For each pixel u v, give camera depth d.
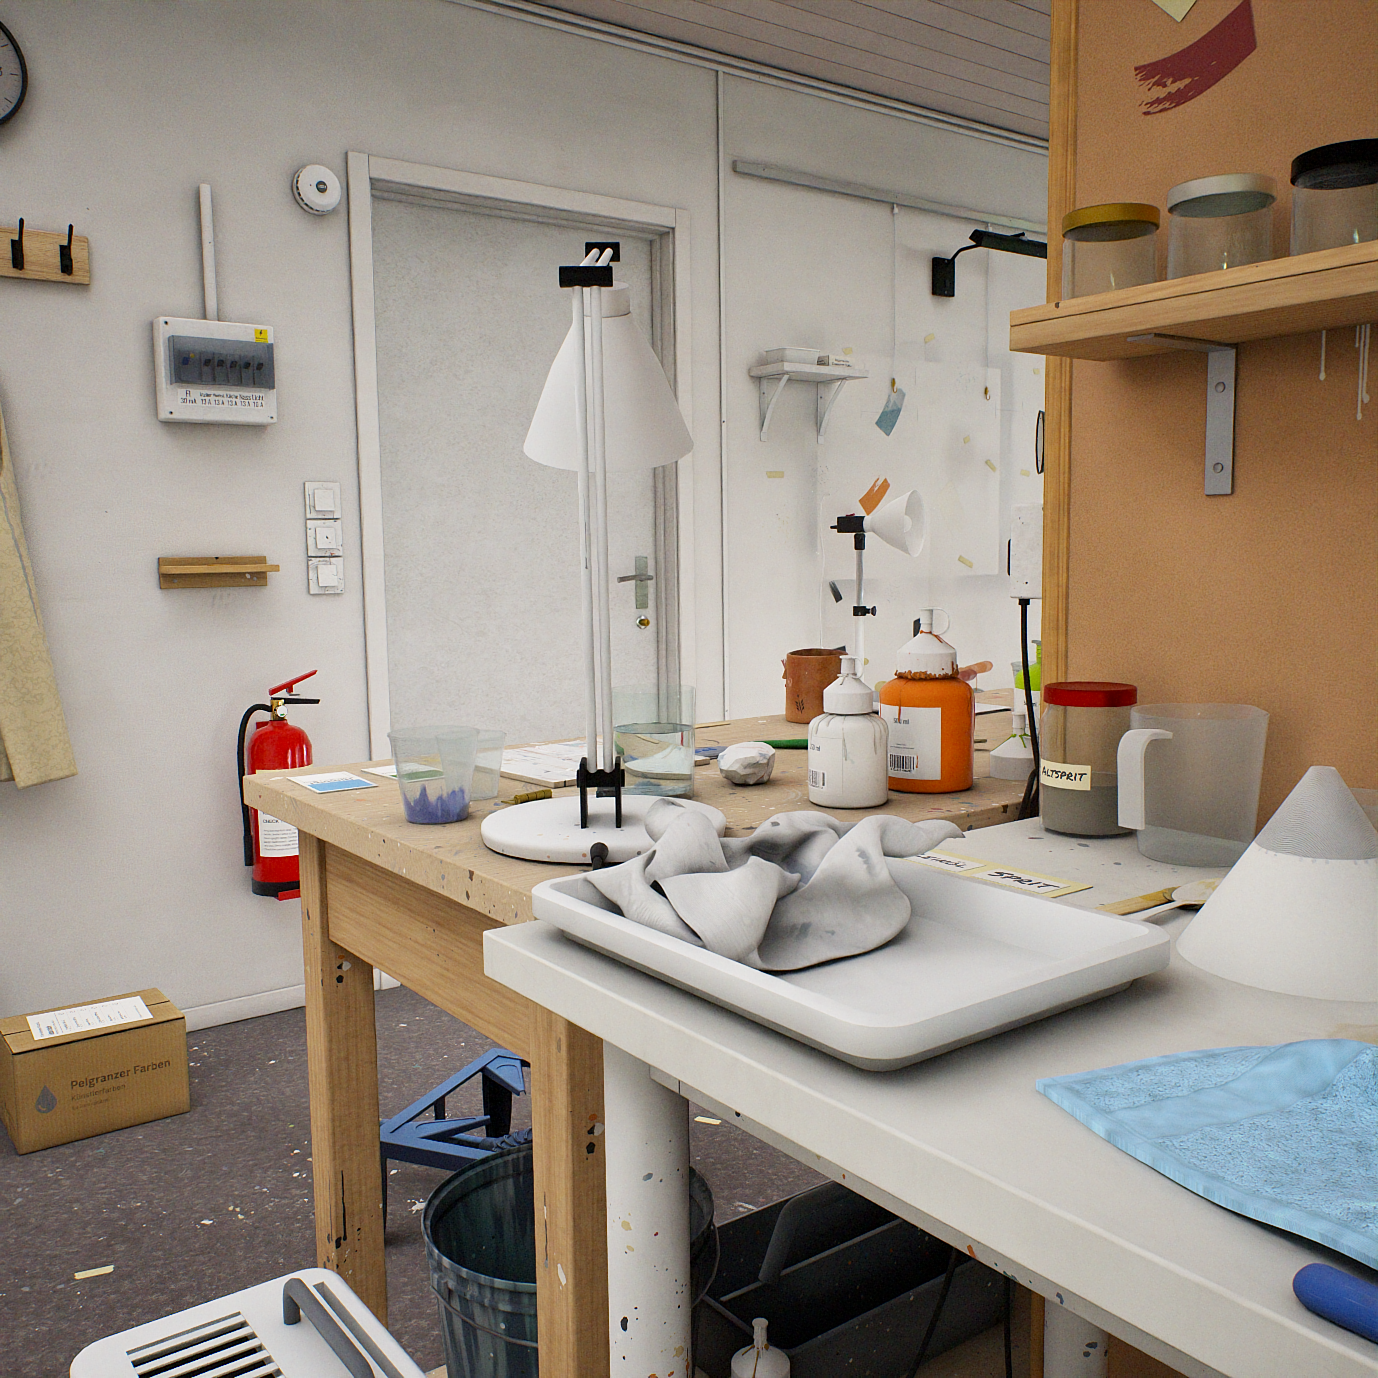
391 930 1.183
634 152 3.576
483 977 1.040
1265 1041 0.596
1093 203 1.063
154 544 2.912
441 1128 2.117
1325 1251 0.420
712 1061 0.604
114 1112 2.517
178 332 2.848
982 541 4.541
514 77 3.345
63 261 2.740
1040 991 0.597
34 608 2.674
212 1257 2.066
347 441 3.158
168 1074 2.573
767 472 3.942
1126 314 0.904
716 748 1.468
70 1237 2.133
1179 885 0.866
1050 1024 0.620
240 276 2.978
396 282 3.282
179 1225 2.166
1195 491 1.009
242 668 3.050
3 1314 1.919
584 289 1.215
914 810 1.121
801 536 4.045
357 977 1.336
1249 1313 0.392
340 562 3.162
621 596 3.758
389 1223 2.163
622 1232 0.769
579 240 3.585
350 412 3.157
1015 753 1.259
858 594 3.968
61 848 2.847
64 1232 2.149
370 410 3.172
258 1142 2.467
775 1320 1.423
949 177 4.306
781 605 4.018
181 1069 2.587
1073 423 1.094
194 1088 2.720
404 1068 2.809
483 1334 1.172
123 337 2.840
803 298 3.975
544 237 3.520
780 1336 1.429
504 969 0.765
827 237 4.013
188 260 2.908
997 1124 0.515
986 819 1.130
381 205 3.243
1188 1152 0.478
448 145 3.253
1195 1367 0.476
